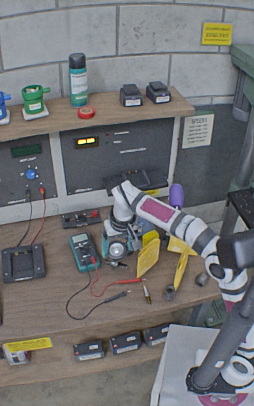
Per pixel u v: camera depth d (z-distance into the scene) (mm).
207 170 1826
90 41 1205
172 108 1256
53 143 1298
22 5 1031
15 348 1159
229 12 1244
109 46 1240
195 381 794
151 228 1499
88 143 1334
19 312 1183
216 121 1619
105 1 1108
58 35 1153
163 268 1352
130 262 1371
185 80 1430
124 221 859
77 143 1320
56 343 1780
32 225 1500
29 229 1482
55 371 1656
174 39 1284
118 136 1357
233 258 469
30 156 1303
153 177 1488
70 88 1208
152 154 1464
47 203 1490
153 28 1231
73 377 1820
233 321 550
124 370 1868
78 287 1277
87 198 1535
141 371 1865
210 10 1223
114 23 1178
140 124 1346
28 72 1220
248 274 2386
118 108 1244
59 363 1692
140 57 1306
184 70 1395
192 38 1298
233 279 641
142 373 1856
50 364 1684
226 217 1862
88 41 1203
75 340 1801
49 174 1387
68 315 1187
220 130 1663
